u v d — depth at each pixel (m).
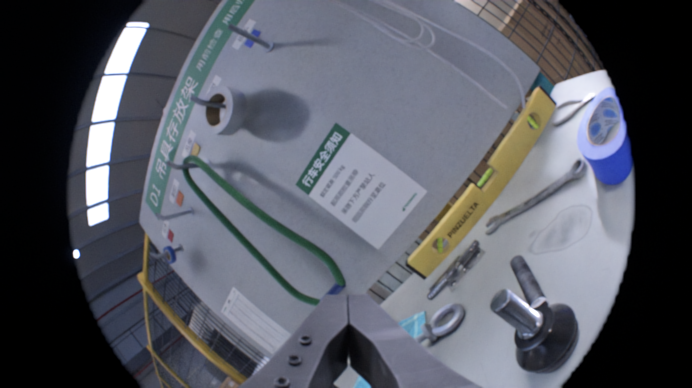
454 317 0.259
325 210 0.558
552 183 0.243
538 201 0.261
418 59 0.442
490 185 0.396
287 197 0.574
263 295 0.665
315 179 0.548
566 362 0.081
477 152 0.454
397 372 0.056
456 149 0.464
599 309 0.082
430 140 0.473
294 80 0.511
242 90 0.546
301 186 0.559
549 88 0.385
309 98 0.512
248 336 0.738
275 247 0.614
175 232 0.719
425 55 0.436
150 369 4.493
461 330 0.246
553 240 0.197
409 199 0.508
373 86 0.476
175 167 0.507
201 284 0.739
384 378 0.062
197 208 0.661
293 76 0.510
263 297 0.667
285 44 0.497
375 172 0.513
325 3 0.453
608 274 0.093
